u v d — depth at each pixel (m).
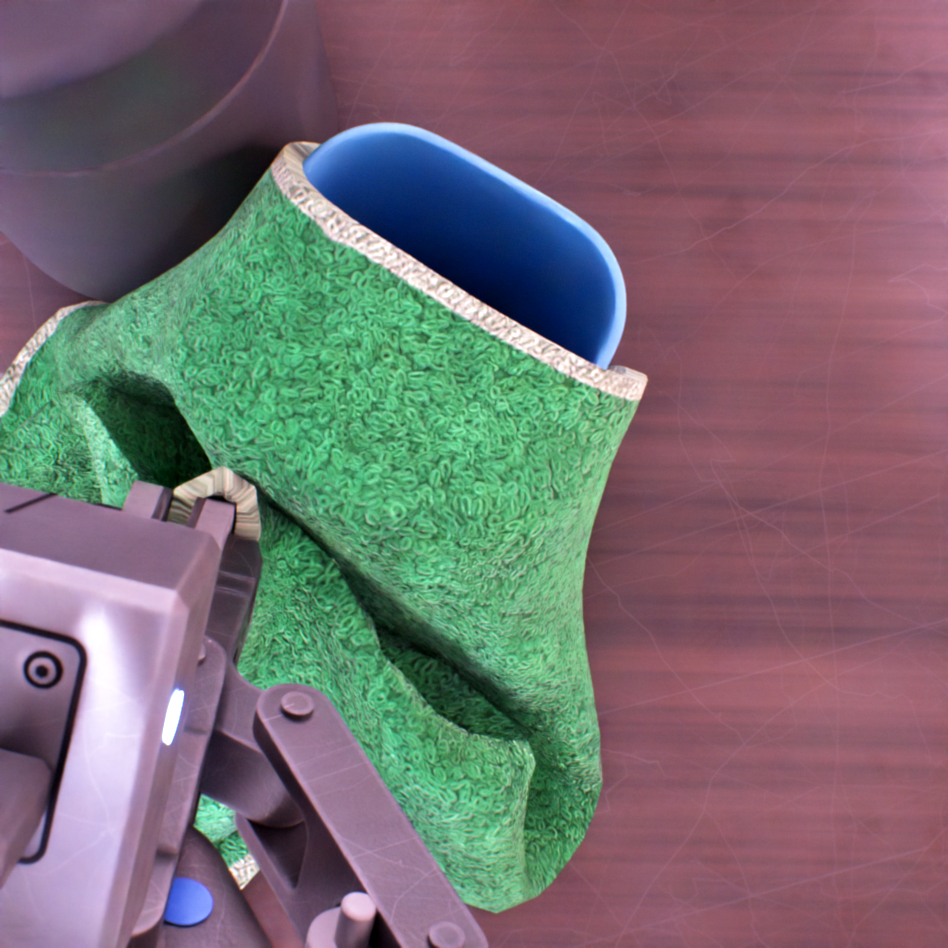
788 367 0.460
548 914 0.447
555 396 0.351
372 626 0.371
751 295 0.462
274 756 0.311
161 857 0.278
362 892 0.292
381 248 0.347
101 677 0.188
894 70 0.468
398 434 0.349
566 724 0.388
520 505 0.351
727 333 0.462
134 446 0.403
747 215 0.465
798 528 0.456
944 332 0.461
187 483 0.356
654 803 0.449
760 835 0.448
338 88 0.469
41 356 0.458
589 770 0.400
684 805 0.449
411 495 0.349
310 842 0.304
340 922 0.289
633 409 0.363
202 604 0.200
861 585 0.454
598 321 0.377
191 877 0.287
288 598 0.372
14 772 0.185
